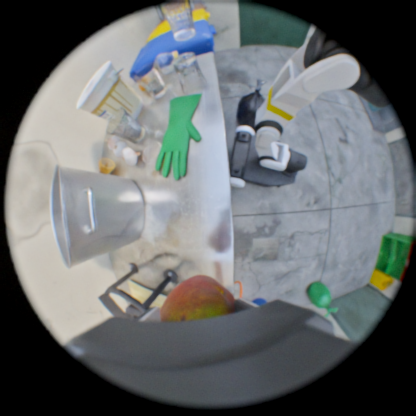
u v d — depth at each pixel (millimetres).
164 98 260
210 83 227
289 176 777
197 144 243
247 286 1065
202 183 245
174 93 252
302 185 907
